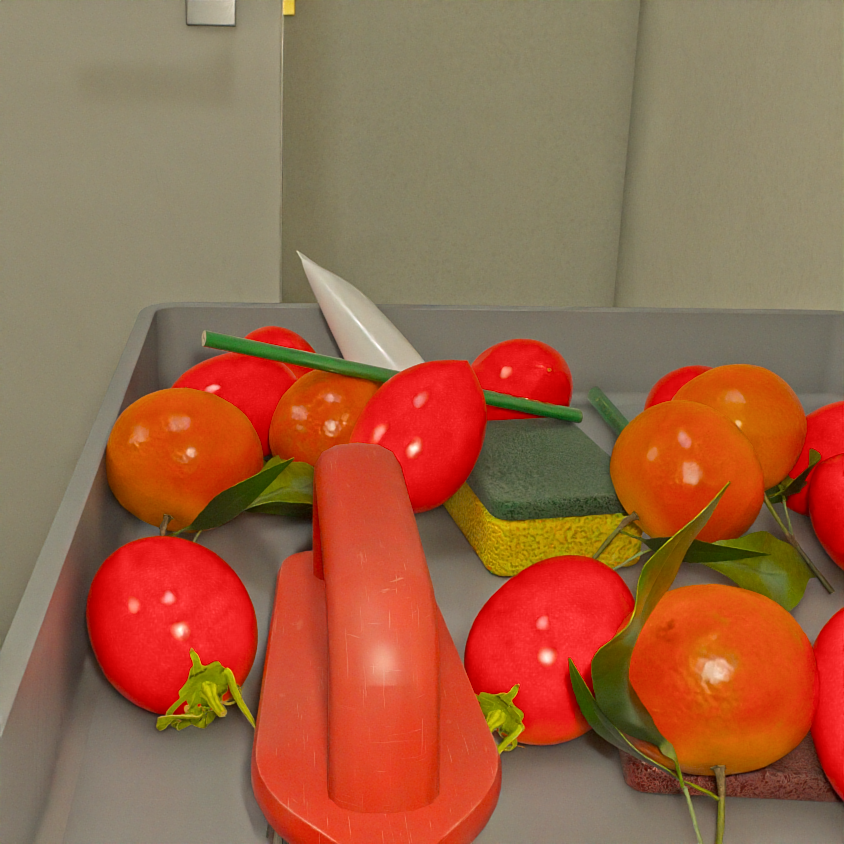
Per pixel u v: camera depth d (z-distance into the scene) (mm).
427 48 1251
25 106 1057
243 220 1110
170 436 442
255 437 464
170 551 382
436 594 471
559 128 1292
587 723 364
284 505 519
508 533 480
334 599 297
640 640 334
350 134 1270
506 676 359
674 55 1151
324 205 1291
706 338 696
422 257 1321
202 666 364
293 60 1240
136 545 388
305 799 292
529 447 534
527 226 1322
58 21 1038
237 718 387
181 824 337
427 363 496
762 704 320
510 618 365
